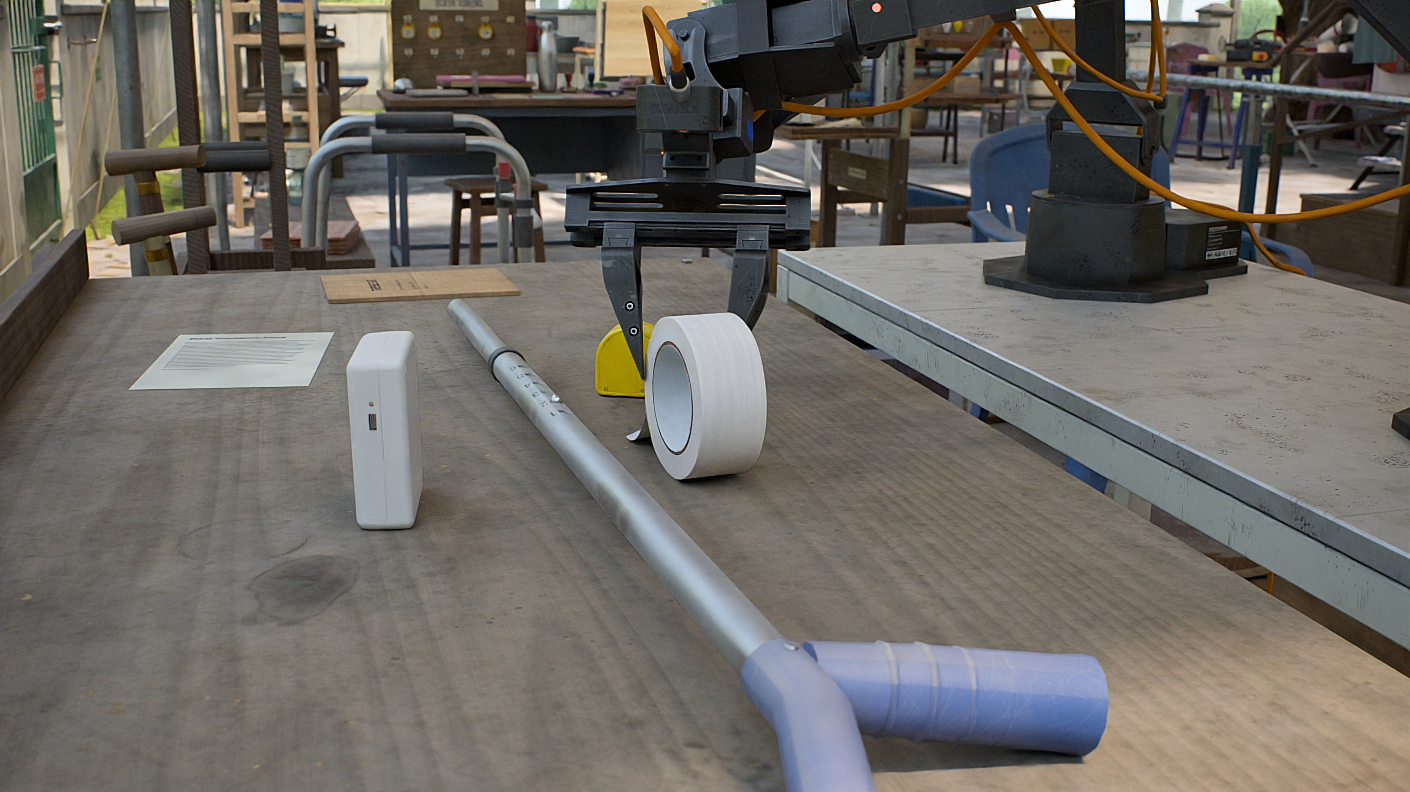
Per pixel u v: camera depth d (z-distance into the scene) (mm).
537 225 2604
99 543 726
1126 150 1312
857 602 671
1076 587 692
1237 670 605
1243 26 20449
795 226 869
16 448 879
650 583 690
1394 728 555
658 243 901
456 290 1368
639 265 902
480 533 751
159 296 1343
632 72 7468
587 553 726
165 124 11803
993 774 520
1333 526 731
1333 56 10773
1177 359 1067
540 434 927
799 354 1154
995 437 936
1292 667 608
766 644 508
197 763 517
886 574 705
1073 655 537
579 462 756
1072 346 1104
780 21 898
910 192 4038
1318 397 966
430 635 628
